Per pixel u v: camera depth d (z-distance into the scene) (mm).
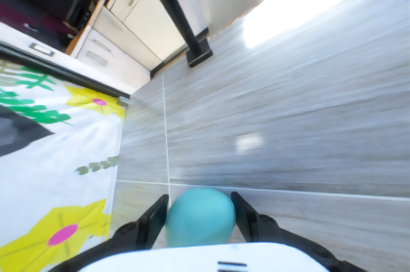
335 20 100
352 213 67
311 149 85
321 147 82
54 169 168
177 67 224
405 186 61
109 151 242
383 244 59
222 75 154
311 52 103
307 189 80
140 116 252
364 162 70
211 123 141
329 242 69
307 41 107
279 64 116
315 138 85
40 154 161
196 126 154
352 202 68
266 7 145
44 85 189
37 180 152
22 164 146
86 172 198
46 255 139
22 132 154
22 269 124
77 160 193
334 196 73
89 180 198
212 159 127
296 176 85
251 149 108
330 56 94
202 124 149
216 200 82
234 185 107
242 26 159
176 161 156
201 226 67
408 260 55
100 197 203
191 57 187
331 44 96
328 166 78
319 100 90
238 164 110
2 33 550
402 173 62
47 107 184
